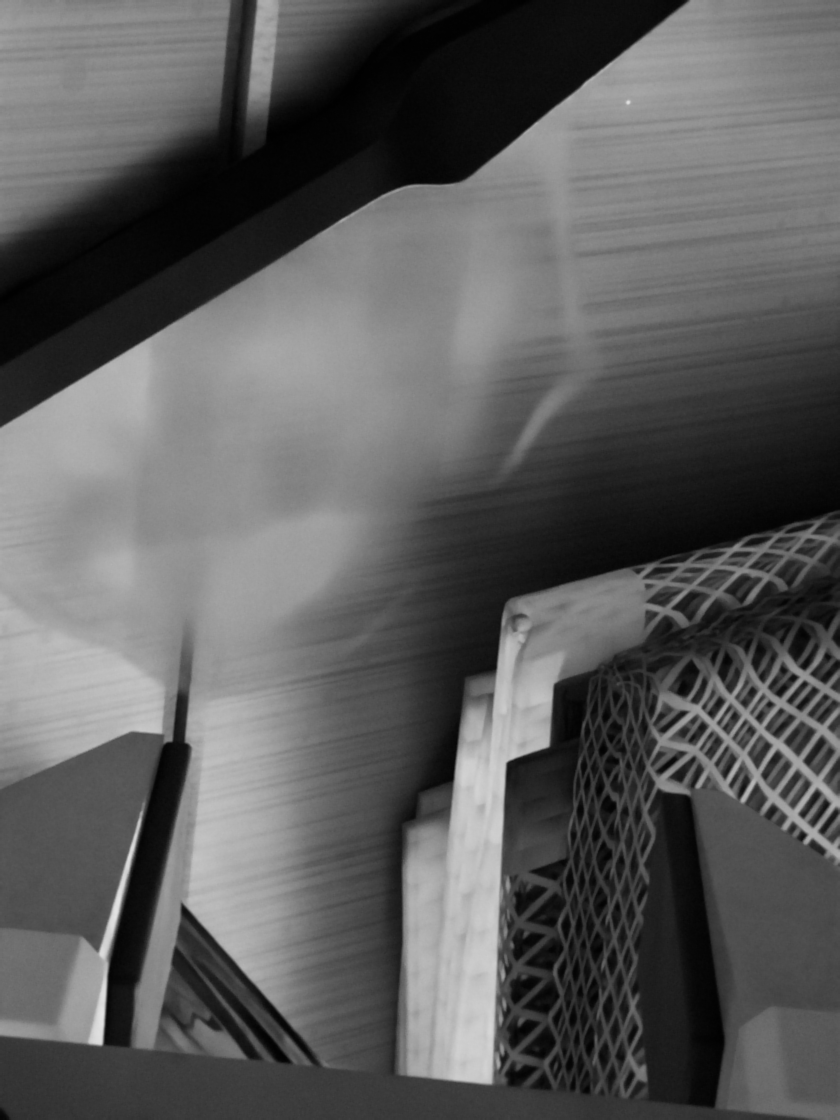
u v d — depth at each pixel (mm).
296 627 445
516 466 457
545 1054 463
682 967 172
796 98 458
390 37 404
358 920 481
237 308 412
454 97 403
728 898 174
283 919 471
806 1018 151
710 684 432
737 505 490
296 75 402
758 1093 146
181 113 394
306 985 480
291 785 459
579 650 448
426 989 488
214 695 442
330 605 447
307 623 446
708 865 179
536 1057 466
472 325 439
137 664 431
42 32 377
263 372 420
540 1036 468
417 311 432
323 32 402
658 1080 178
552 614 447
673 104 444
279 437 428
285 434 428
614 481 471
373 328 428
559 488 465
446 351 438
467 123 406
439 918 483
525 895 452
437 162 405
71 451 407
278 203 391
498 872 463
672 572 460
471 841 471
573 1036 461
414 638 461
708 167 453
